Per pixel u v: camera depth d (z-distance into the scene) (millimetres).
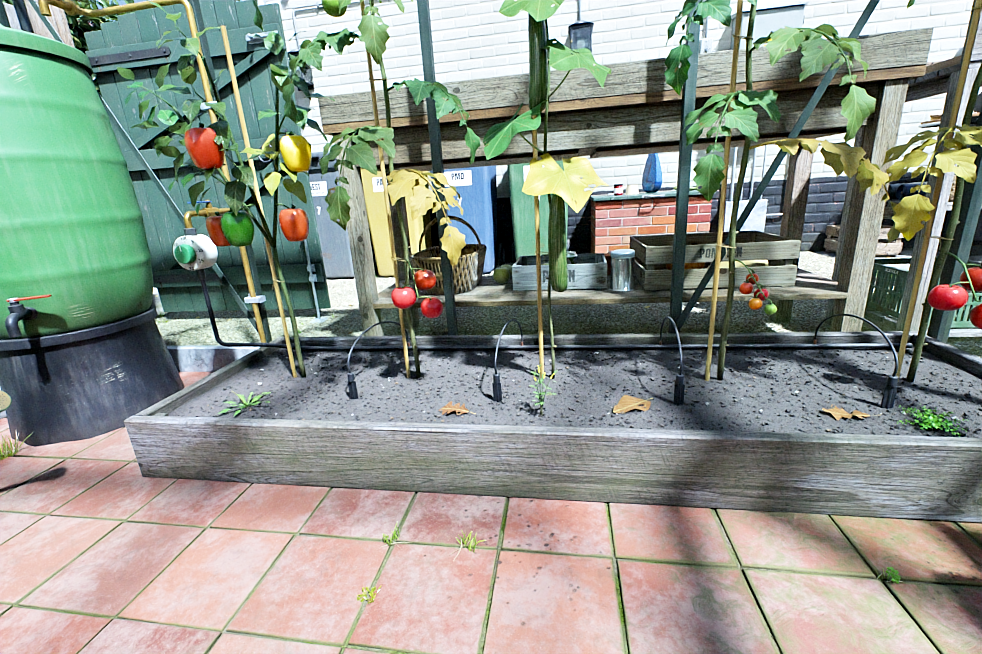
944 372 1091
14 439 1347
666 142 1470
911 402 965
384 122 1494
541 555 796
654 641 635
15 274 1164
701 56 1292
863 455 797
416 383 1233
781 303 1890
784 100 1316
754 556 764
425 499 962
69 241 1213
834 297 1436
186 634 693
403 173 985
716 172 792
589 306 2383
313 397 1189
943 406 939
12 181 1120
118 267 1325
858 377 1094
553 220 1009
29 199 1144
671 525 844
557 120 1431
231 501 1000
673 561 767
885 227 3184
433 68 1343
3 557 878
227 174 1503
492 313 2358
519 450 910
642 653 620
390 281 3440
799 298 1454
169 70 2223
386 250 3493
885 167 1308
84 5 3790
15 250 1150
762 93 814
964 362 1104
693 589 710
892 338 1279
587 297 1588
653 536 821
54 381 1278
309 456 1005
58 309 1234
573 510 901
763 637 630
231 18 2101
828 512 840
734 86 935
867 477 808
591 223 3645
